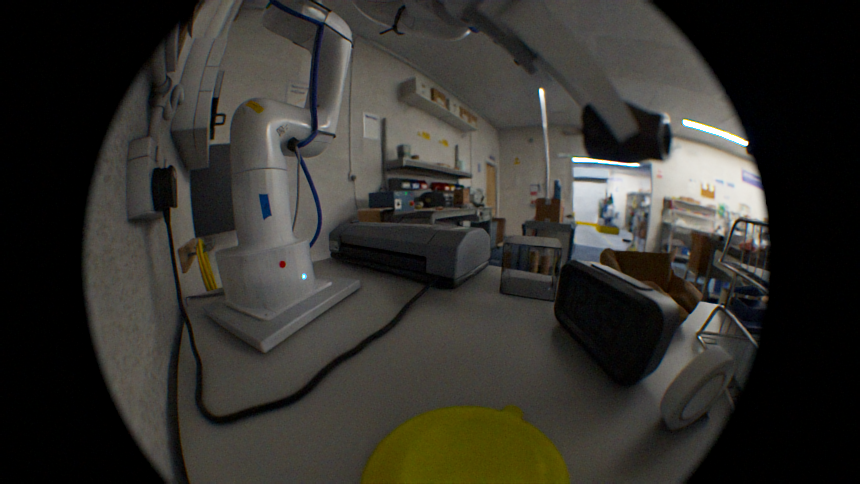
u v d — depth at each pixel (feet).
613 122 0.198
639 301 0.334
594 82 0.184
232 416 0.286
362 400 0.427
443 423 0.337
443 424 0.318
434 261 1.049
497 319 0.765
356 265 1.501
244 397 0.365
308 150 0.911
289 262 0.763
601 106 0.198
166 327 0.476
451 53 6.976
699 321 0.453
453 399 0.432
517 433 0.296
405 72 7.760
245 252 0.677
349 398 0.429
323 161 5.983
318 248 6.398
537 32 0.184
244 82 3.312
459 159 12.507
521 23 0.186
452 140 11.616
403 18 0.472
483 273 1.272
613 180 27.330
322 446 0.297
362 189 7.401
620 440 0.228
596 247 14.604
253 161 0.628
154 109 0.279
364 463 0.275
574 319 0.612
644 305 0.317
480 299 0.936
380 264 1.311
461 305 0.889
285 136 0.734
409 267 1.153
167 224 0.457
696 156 7.057
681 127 6.554
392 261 1.225
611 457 0.202
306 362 0.537
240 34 2.434
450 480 0.212
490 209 11.456
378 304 0.914
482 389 0.455
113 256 0.171
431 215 7.145
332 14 0.590
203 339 0.540
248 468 0.196
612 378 0.378
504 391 0.440
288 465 0.236
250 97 3.632
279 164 0.725
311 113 0.792
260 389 0.406
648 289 0.367
